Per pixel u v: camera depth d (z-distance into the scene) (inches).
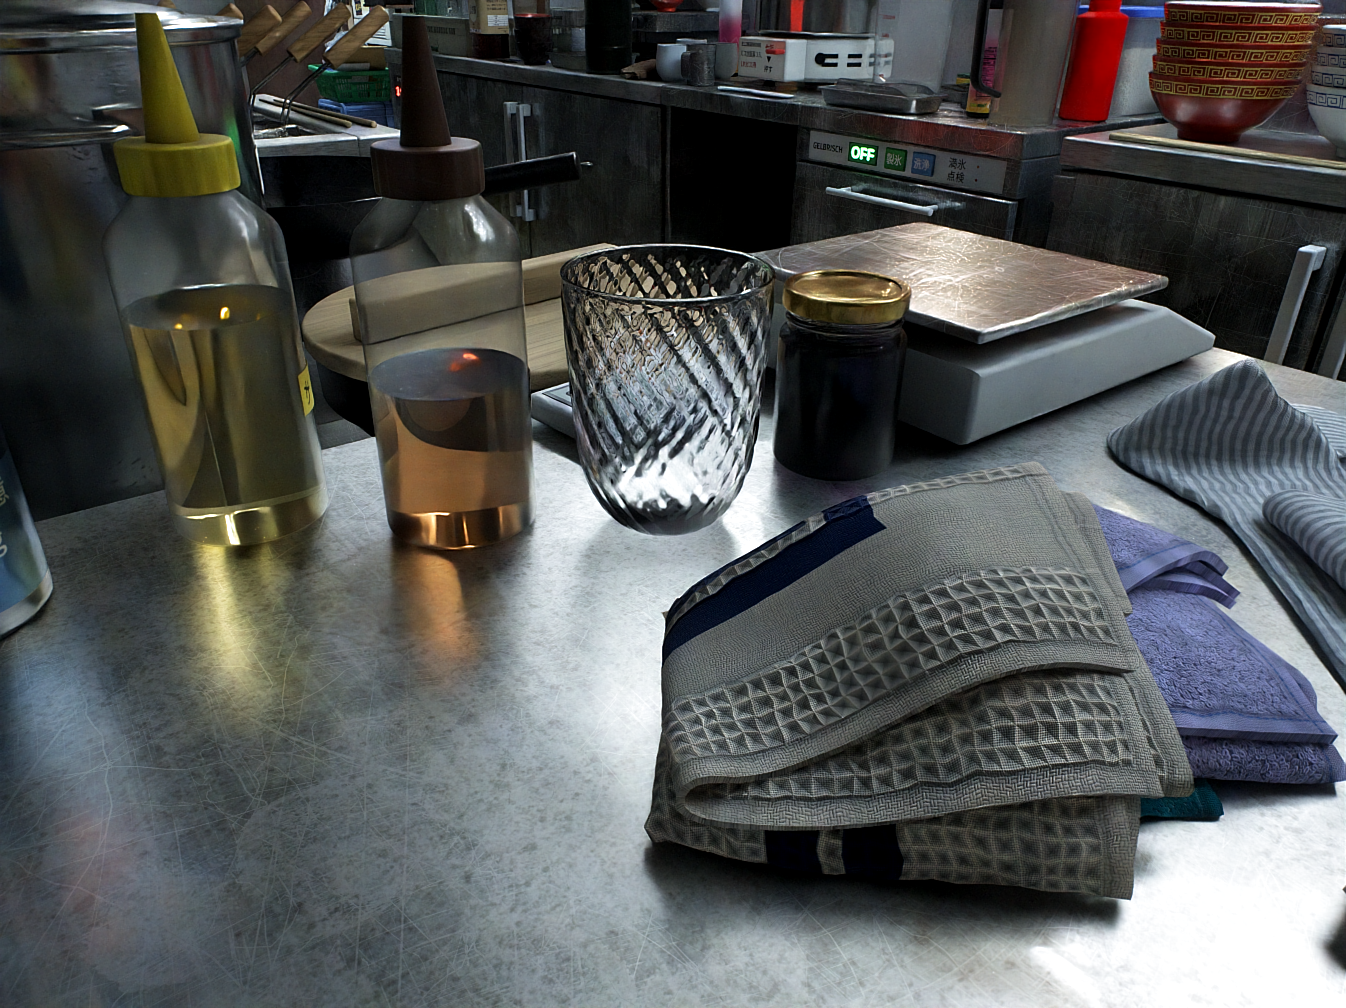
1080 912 9.52
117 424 20.93
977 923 9.40
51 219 18.80
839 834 9.71
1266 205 51.30
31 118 18.02
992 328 17.82
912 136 66.36
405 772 11.11
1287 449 17.80
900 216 68.83
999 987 8.80
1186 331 22.27
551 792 10.86
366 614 13.86
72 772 11.05
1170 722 10.30
